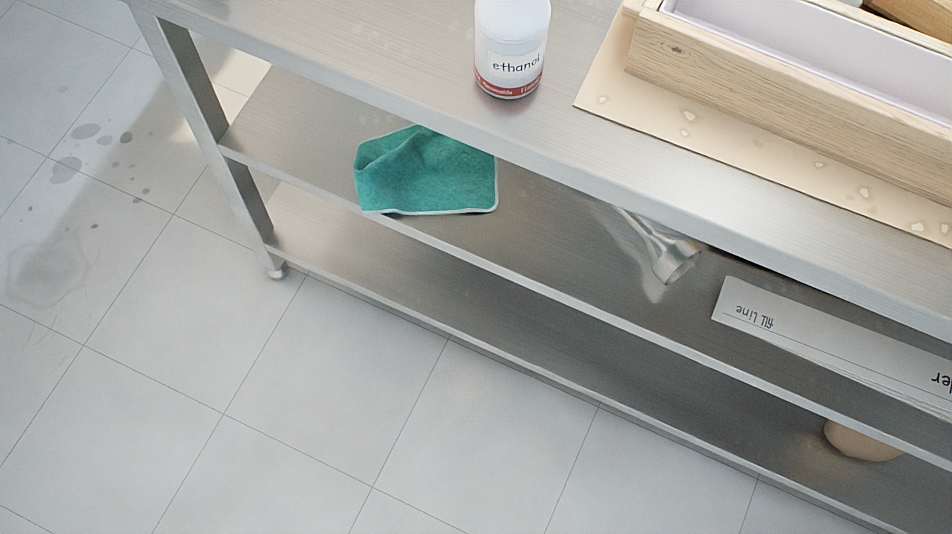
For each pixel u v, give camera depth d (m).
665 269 1.138
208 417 1.609
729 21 0.874
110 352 1.656
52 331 1.671
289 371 1.646
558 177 0.868
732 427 1.441
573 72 0.883
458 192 1.227
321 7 0.911
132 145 1.836
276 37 0.895
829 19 0.814
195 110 1.190
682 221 0.837
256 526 1.533
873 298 0.806
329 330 1.679
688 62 0.825
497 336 1.499
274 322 1.684
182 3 0.911
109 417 1.607
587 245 1.204
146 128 1.853
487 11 0.774
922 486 1.407
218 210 1.778
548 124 0.858
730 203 0.826
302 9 0.910
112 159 1.822
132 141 1.840
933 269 0.801
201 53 1.931
